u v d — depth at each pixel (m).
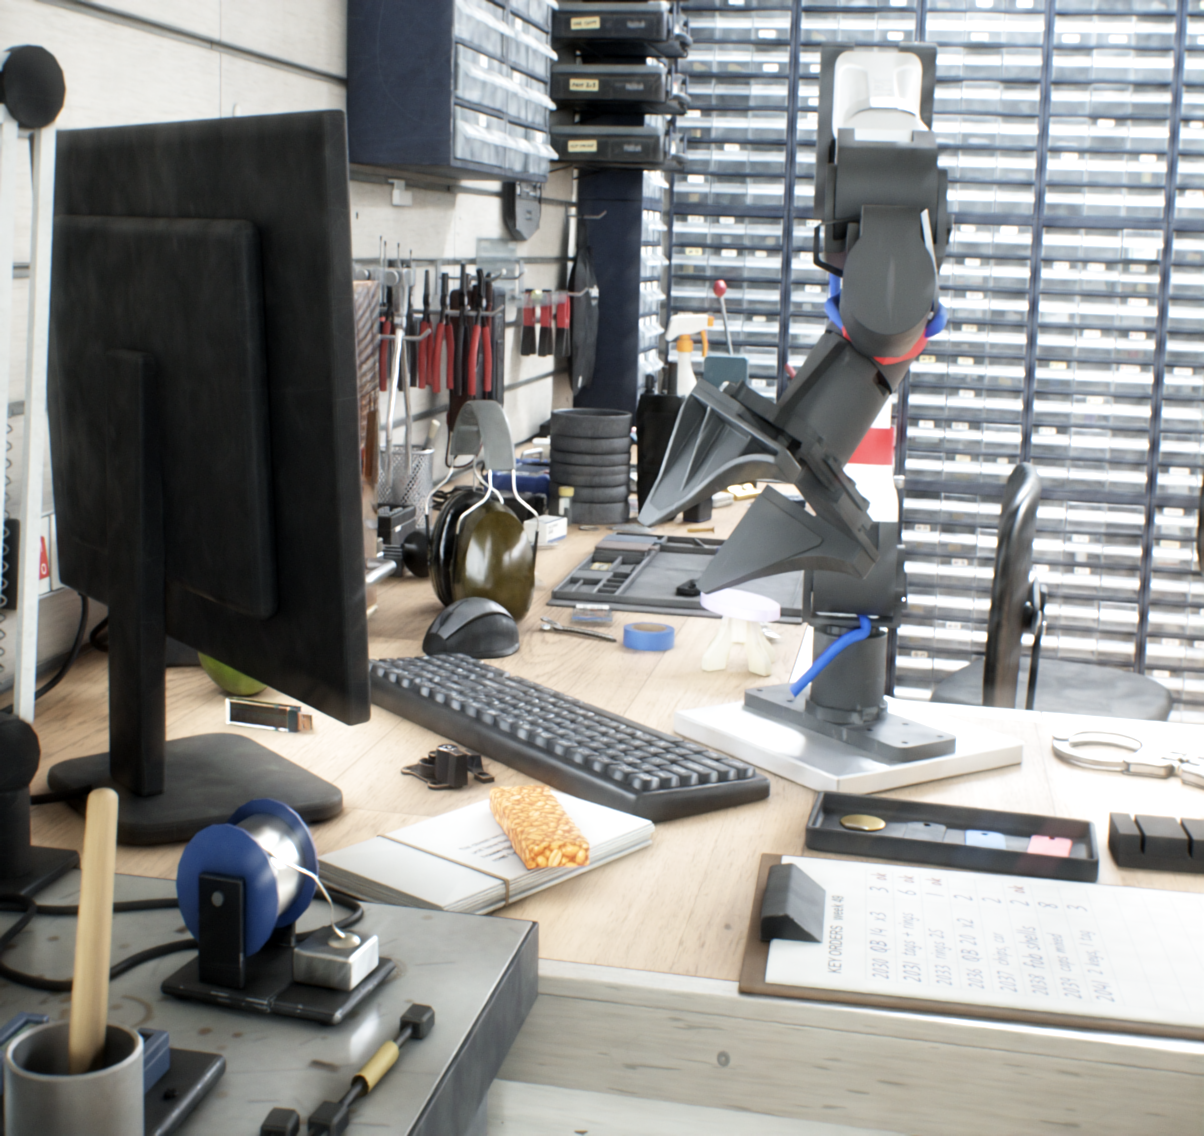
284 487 1.104
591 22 3.525
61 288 1.327
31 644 0.968
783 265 4.431
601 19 3.521
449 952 0.908
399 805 1.289
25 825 0.968
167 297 1.170
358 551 1.060
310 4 2.223
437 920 0.950
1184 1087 0.937
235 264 1.083
